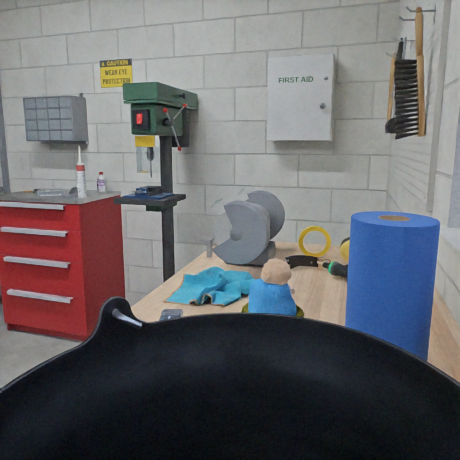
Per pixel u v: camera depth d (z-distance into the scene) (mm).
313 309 943
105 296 2704
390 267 553
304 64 2152
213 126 2524
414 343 569
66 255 2479
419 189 1119
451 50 897
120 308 356
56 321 2595
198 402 388
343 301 990
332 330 359
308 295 1029
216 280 1068
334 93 2270
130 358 365
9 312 2709
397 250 546
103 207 2628
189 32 2468
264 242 1143
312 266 1251
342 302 984
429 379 292
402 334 565
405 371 311
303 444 371
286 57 2175
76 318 2539
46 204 2432
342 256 1276
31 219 2515
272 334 385
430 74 1045
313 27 2245
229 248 1179
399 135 1082
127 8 2566
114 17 2604
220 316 390
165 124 2125
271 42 2329
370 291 574
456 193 834
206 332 390
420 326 568
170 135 2245
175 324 383
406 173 1392
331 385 358
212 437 390
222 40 2414
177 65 2528
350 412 345
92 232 2528
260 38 2344
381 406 325
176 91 2192
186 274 1098
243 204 1145
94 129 2792
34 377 297
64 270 2504
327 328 361
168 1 2476
